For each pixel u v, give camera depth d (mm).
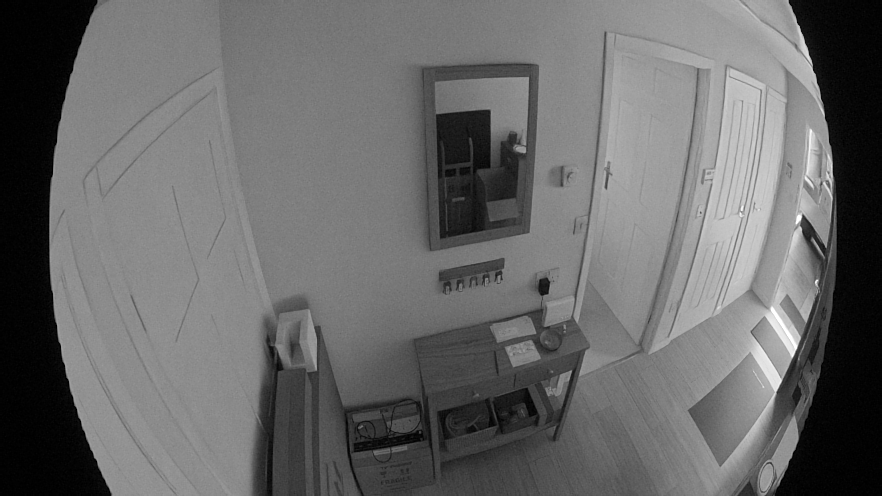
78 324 277
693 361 2489
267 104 1263
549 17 1373
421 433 1914
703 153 1889
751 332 2536
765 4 506
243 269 1312
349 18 1213
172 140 765
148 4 512
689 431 1989
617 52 2500
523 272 1904
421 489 1982
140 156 588
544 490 1915
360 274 1679
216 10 1017
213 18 998
